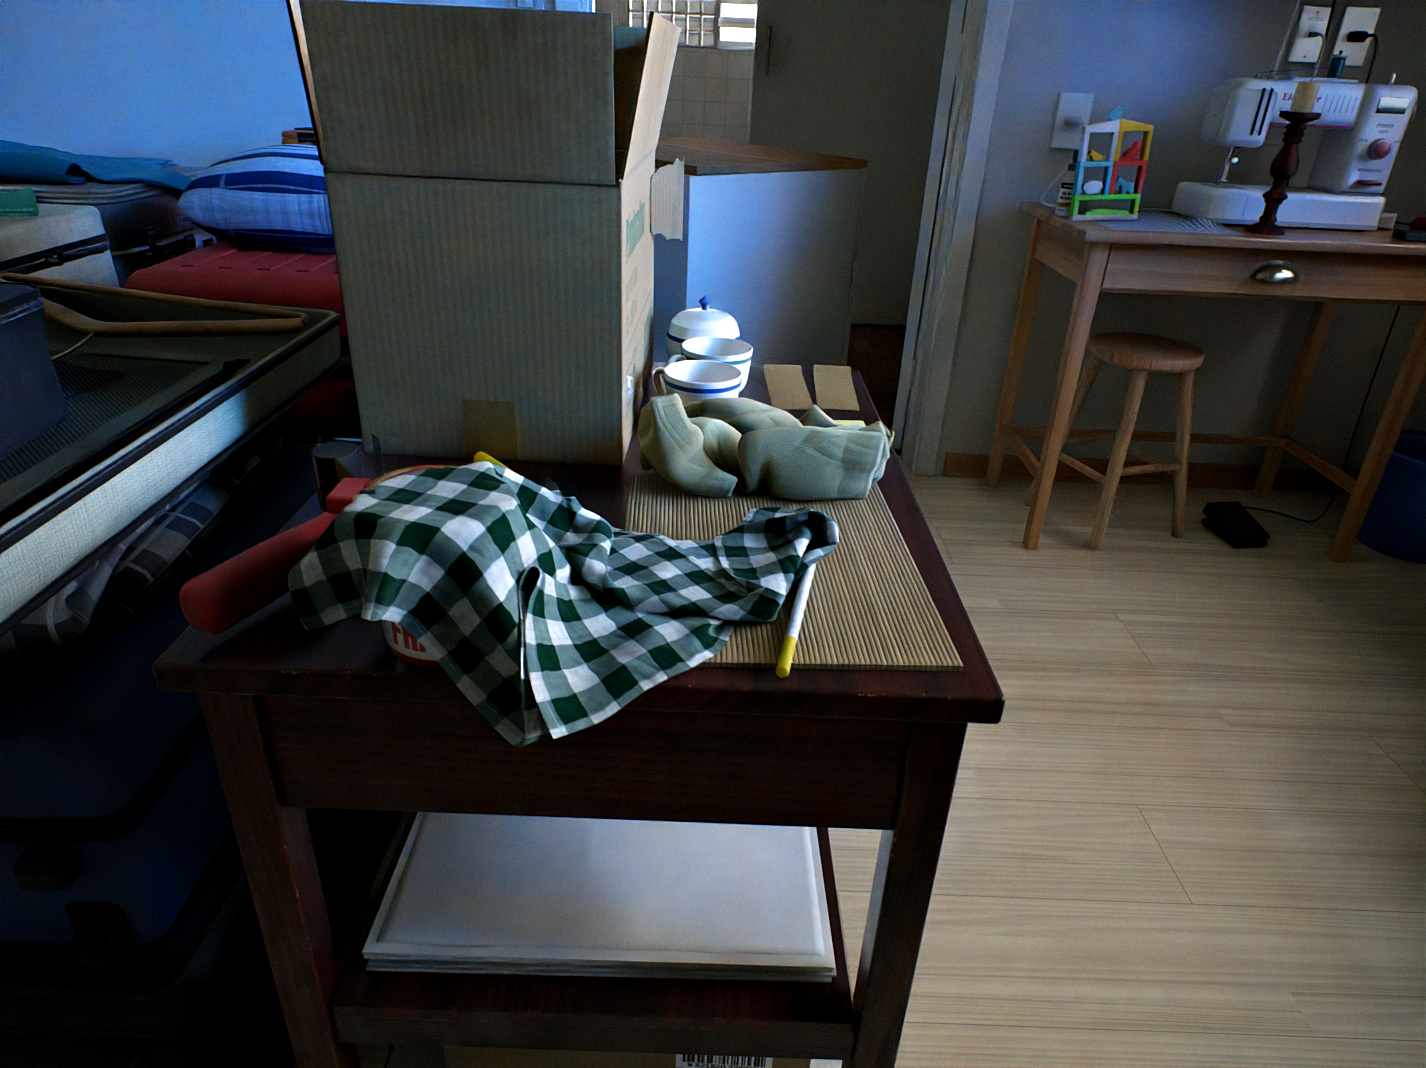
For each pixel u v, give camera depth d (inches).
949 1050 41.90
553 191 30.08
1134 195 76.19
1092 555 86.26
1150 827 55.00
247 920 34.63
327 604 22.66
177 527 34.86
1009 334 94.82
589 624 24.05
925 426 98.99
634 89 40.67
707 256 92.44
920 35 139.23
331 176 30.07
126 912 30.09
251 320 40.39
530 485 25.69
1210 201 76.98
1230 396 97.63
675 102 257.74
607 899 32.36
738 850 34.64
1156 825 55.17
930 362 96.22
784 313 102.16
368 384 33.30
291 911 27.05
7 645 28.12
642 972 30.70
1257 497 99.79
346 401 51.91
